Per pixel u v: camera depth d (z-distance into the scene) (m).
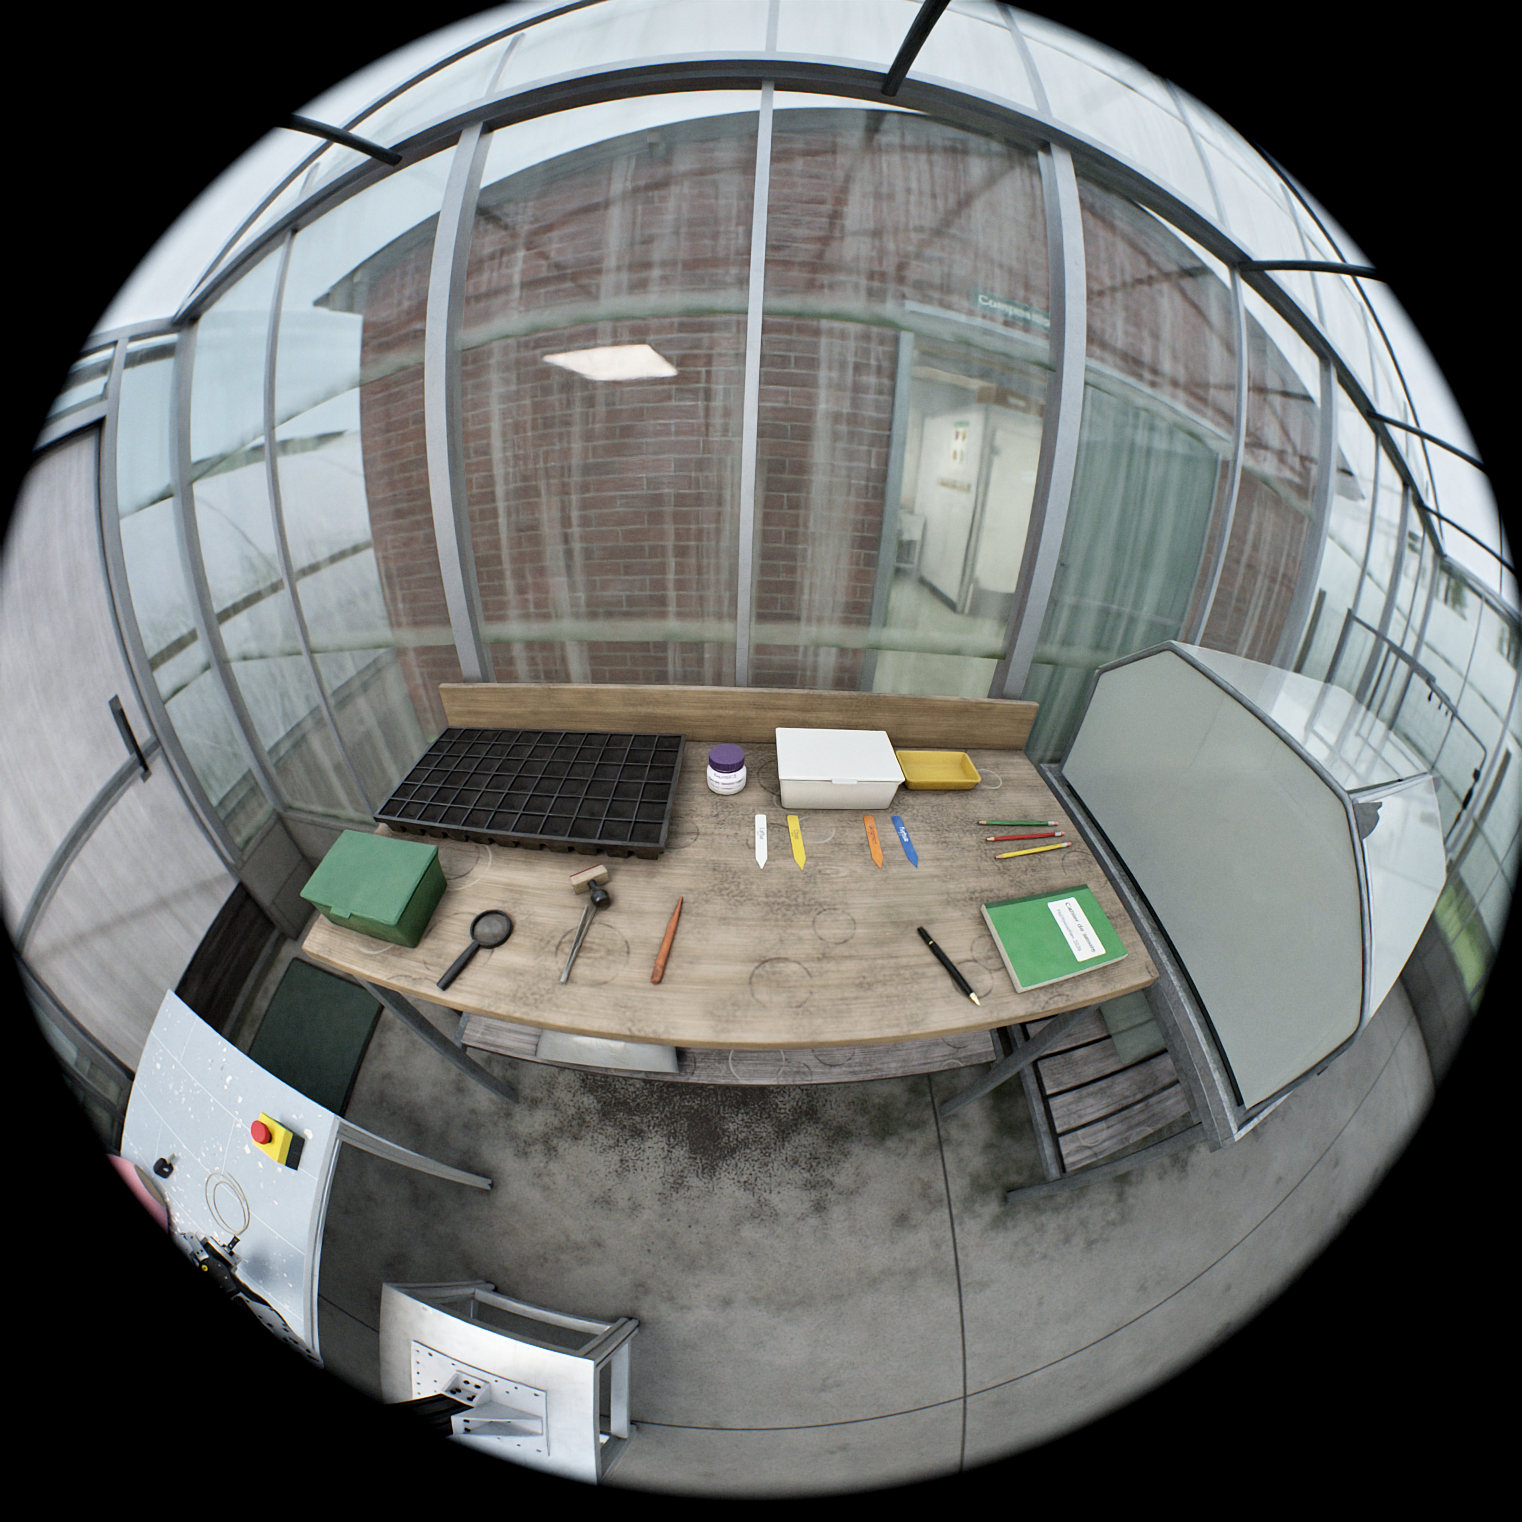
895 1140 0.935
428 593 1.972
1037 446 3.651
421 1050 1.013
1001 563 4.362
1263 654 2.077
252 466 2.658
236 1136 0.211
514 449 1.640
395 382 1.368
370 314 1.119
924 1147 0.906
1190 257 0.732
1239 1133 0.238
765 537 1.901
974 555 4.408
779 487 1.784
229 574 1.863
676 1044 0.472
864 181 0.970
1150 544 1.755
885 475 1.744
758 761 0.919
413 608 2.008
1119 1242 0.462
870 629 2.103
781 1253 0.665
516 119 0.247
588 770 0.802
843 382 1.534
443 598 1.992
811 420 1.628
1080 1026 0.946
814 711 0.929
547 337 1.377
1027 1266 0.511
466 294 1.190
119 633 0.441
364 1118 0.749
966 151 0.771
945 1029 0.471
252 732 1.040
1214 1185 0.457
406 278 1.057
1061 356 0.566
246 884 1.004
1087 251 0.993
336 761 2.167
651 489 1.779
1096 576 1.879
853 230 1.133
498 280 1.180
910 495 5.772
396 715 2.628
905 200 1.013
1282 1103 0.552
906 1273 0.581
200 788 0.806
